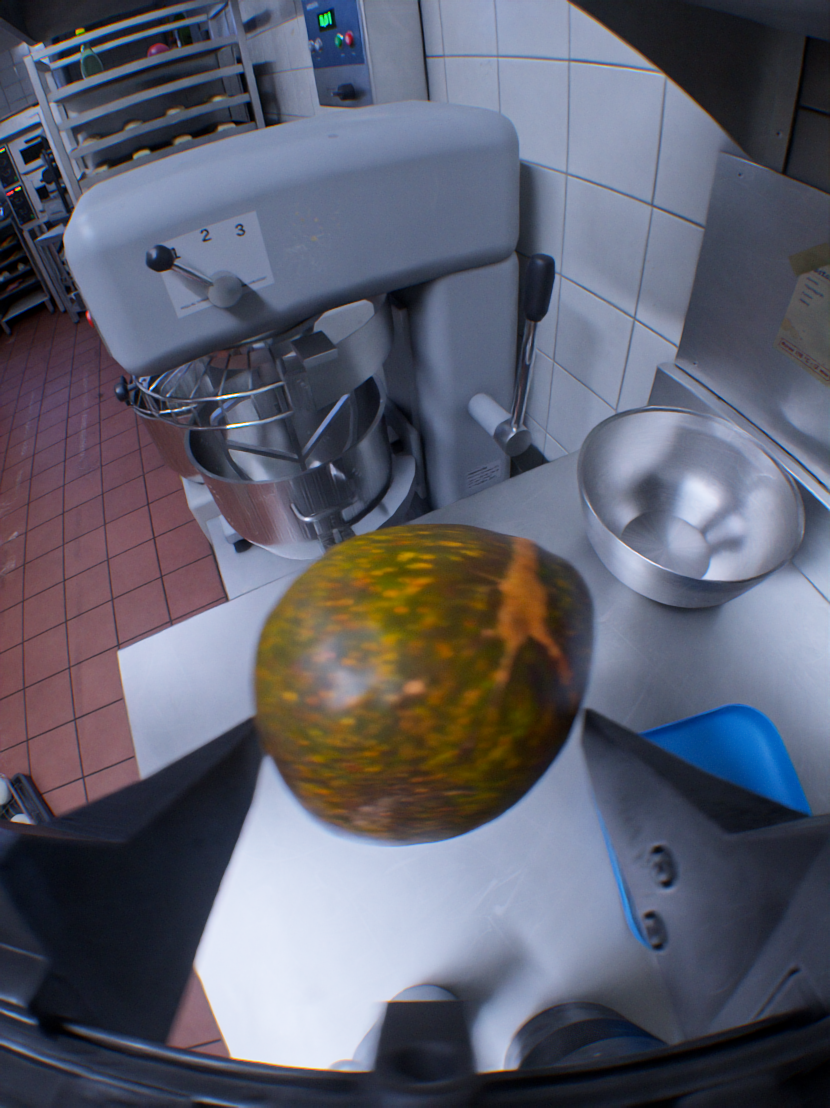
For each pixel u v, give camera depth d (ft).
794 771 1.109
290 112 4.241
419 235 1.801
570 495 1.864
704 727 1.296
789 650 1.398
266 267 1.654
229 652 1.620
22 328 11.503
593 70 1.368
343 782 0.290
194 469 4.700
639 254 1.723
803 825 0.166
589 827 1.200
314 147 1.444
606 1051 0.563
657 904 0.255
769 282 1.267
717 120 0.915
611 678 1.437
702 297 1.542
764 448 1.481
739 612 1.503
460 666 0.288
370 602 0.305
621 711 1.374
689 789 0.250
